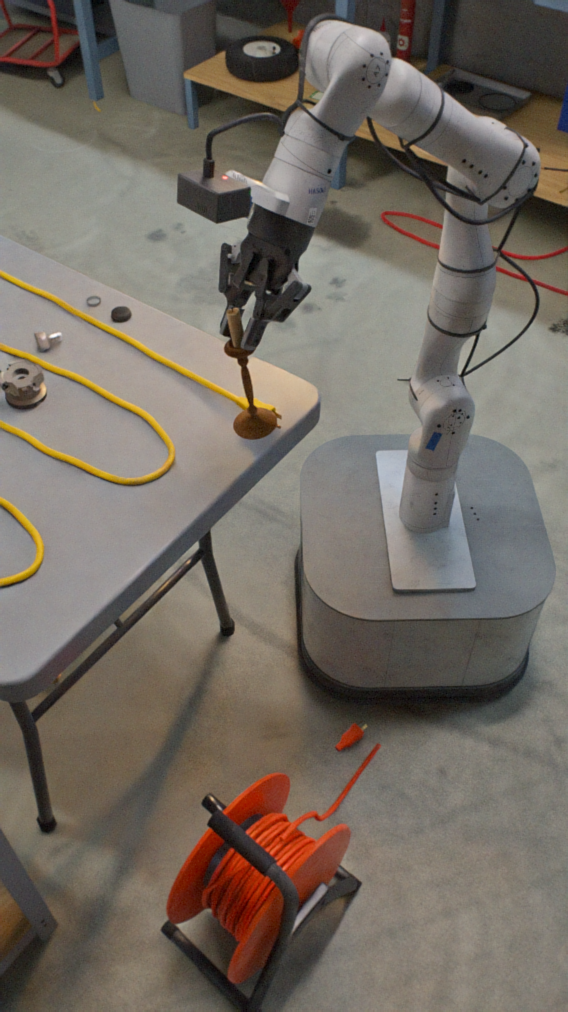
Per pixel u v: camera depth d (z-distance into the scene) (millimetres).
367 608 1587
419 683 1742
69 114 3499
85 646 1056
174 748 1731
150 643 1889
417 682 1739
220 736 1748
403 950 1491
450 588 1605
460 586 1607
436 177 1123
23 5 3982
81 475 1193
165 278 2768
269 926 1306
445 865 1584
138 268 2804
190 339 1385
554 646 1886
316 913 1530
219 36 3895
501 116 3000
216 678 1833
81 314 1413
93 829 1625
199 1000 1441
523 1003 1439
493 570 1644
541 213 3025
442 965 1476
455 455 1548
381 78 948
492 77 3276
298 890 1330
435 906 1538
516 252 2869
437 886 1560
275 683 1826
